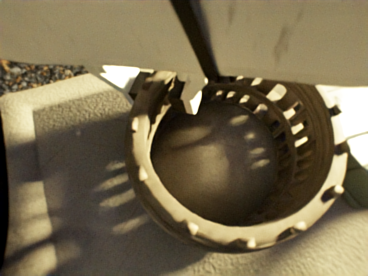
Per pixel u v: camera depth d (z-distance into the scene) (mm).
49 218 128
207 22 55
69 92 170
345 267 140
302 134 144
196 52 63
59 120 158
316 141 125
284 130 162
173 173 152
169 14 56
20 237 121
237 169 160
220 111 183
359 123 159
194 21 52
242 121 181
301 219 87
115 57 80
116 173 146
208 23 55
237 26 53
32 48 90
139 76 126
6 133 149
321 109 123
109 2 57
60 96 168
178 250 130
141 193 87
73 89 172
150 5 55
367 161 145
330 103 120
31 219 126
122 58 79
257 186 156
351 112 164
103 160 149
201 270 127
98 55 82
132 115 99
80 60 89
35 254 119
